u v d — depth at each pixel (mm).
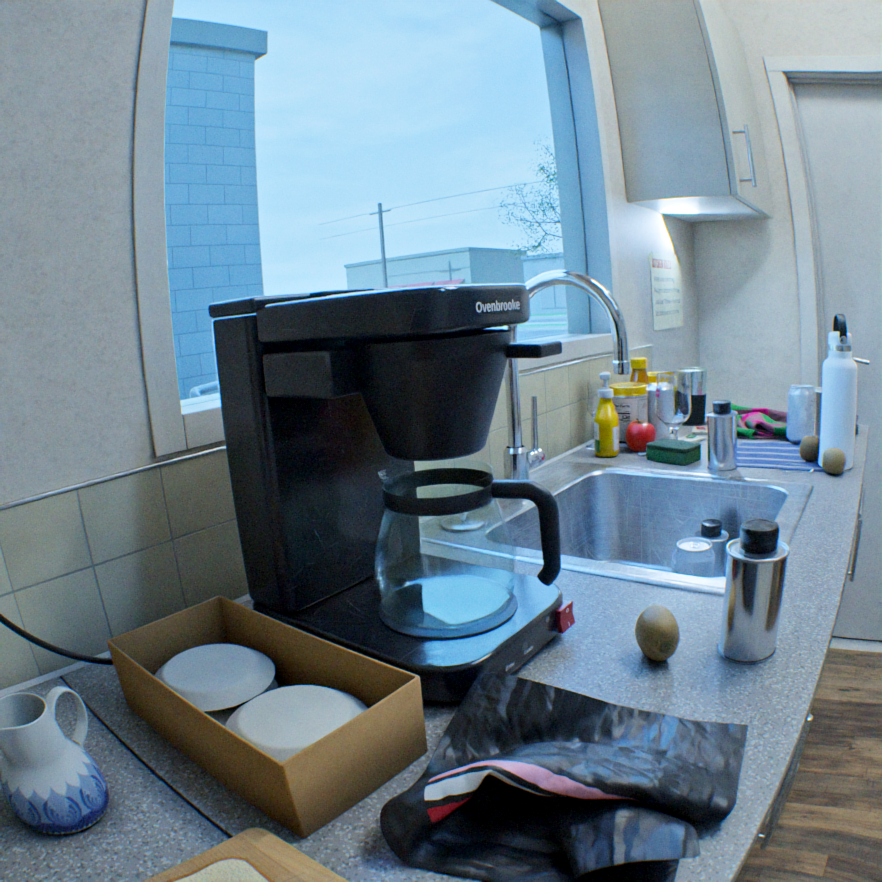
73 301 568
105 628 604
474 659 513
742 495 1044
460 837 357
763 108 1766
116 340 612
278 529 593
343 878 305
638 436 1304
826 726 1531
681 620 619
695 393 1525
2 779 318
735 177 1387
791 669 492
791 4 1551
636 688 513
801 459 1147
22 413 534
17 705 359
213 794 401
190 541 689
